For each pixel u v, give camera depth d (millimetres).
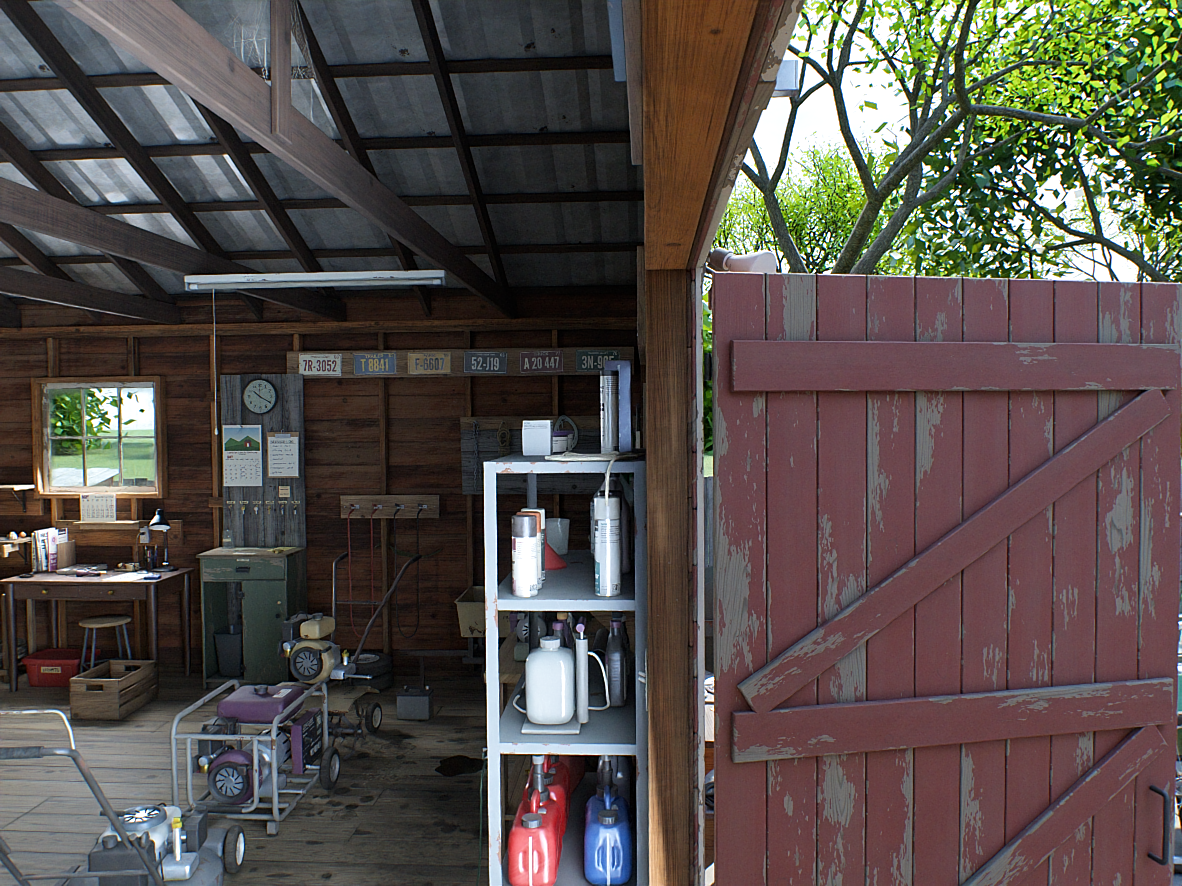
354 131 4874
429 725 5539
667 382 2057
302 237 5941
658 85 894
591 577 2617
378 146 5044
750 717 2041
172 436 6748
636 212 5663
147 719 5665
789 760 2084
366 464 6668
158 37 1725
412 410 6637
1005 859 2168
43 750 2387
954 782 2162
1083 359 2171
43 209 3273
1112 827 2245
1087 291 2193
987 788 2178
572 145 5051
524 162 5195
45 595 6209
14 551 6751
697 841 2101
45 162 5227
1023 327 2164
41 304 6779
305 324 6574
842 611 2086
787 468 2065
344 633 6714
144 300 6218
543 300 6563
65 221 3401
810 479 2076
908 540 2124
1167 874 2279
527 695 2721
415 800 4454
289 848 3956
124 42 1635
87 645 6841
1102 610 2223
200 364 6720
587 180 5346
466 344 6512
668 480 2063
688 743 2079
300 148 2448
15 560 6752
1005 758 2190
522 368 6472
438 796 4497
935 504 2134
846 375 2062
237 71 2066
